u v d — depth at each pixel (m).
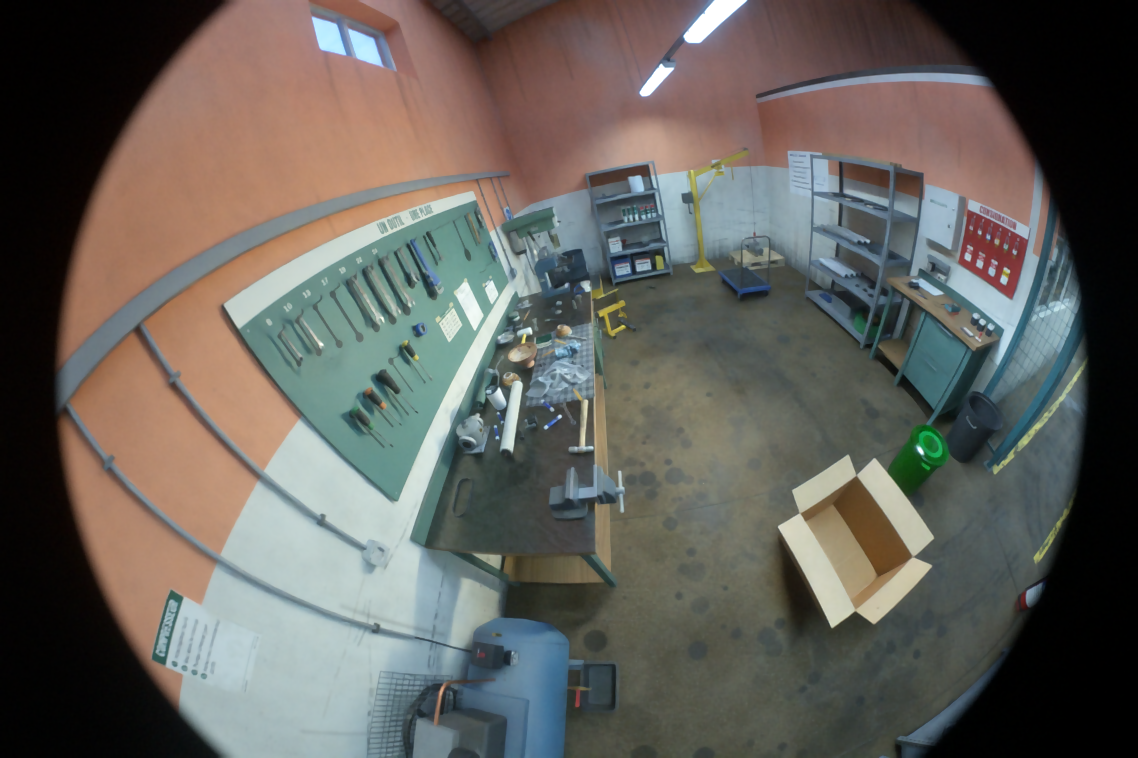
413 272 1.237
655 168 3.354
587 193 4.037
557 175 3.861
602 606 1.379
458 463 1.357
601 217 4.285
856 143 1.473
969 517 0.640
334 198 0.776
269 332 0.564
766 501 1.543
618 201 4.094
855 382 1.894
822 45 1.526
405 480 1.042
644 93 2.426
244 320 0.480
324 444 0.733
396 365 1.123
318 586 0.539
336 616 0.532
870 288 1.978
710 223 4.171
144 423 0.181
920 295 1.210
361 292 0.916
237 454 0.425
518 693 0.700
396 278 1.118
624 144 3.482
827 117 1.641
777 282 3.476
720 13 0.623
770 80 2.344
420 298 1.342
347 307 0.883
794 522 1.094
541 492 1.120
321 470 0.698
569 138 3.465
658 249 4.572
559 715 0.687
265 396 0.550
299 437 0.645
